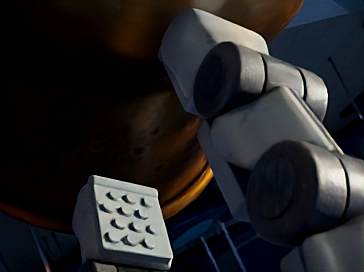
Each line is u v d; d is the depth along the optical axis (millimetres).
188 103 93
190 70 93
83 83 154
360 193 64
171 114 172
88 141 169
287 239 63
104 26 118
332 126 4638
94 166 176
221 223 2754
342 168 64
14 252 2745
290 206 62
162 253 117
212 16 101
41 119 165
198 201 2320
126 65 129
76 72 148
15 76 160
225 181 77
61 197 185
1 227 2394
